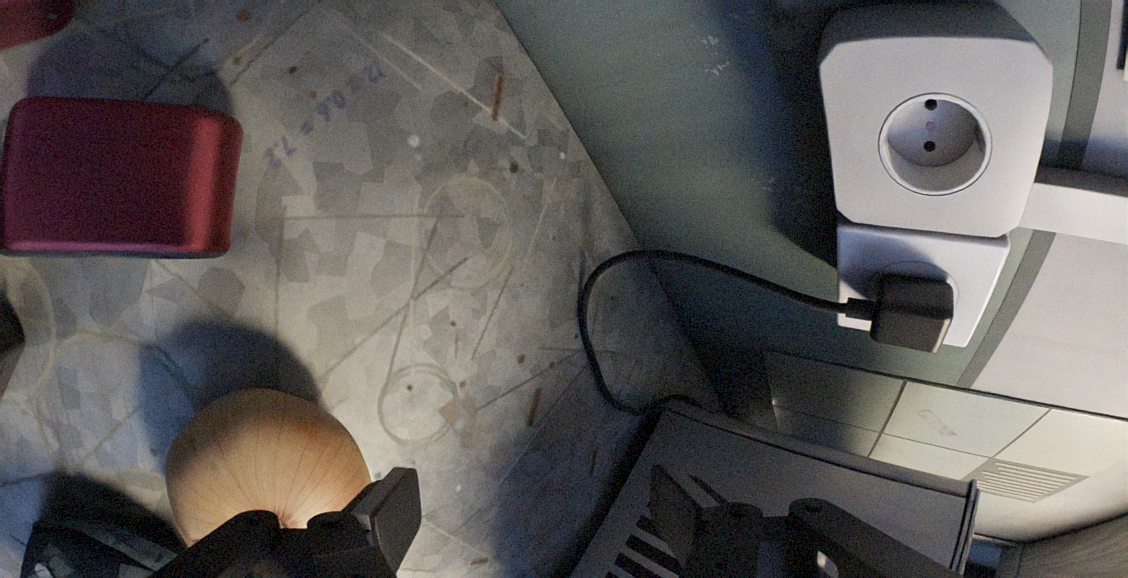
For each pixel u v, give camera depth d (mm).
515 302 234
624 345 327
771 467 275
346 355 160
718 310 346
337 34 129
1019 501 272
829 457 254
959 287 128
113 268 75
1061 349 133
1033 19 57
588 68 203
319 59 126
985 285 117
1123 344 91
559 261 257
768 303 295
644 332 348
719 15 140
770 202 214
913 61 80
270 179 123
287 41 113
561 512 296
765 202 217
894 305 138
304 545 57
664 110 202
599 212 280
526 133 221
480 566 235
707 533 69
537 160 231
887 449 373
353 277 159
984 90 70
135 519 74
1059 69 60
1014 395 187
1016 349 163
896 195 120
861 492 223
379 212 164
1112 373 105
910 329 138
